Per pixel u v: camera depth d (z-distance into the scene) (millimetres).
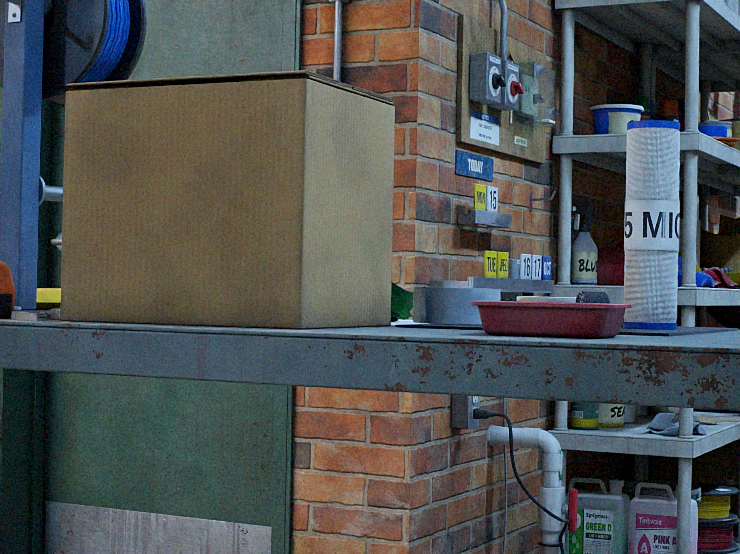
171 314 1556
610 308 1383
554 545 3607
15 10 1937
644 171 1655
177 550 3744
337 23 3352
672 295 1658
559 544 3620
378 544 3301
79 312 1609
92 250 1603
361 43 3347
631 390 1249
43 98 1981
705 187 5658
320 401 3379
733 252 5295
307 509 3390
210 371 1453
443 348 1333
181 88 1556
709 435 4061
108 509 3850
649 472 4936
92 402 3883
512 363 1301
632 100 4627
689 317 3917
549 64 4102
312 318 1511
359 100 1612
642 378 1245
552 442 3626
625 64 4807
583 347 1271
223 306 1528
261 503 3628
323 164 1531
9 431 3844
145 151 1575
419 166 3290
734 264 5293
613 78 4681
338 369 1384
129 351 1500
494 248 3726
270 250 1505
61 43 1965
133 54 2016
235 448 3667
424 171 3316
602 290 4019
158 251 1565
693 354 1224
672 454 3916
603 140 4026
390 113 1693
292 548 3407
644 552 4037
